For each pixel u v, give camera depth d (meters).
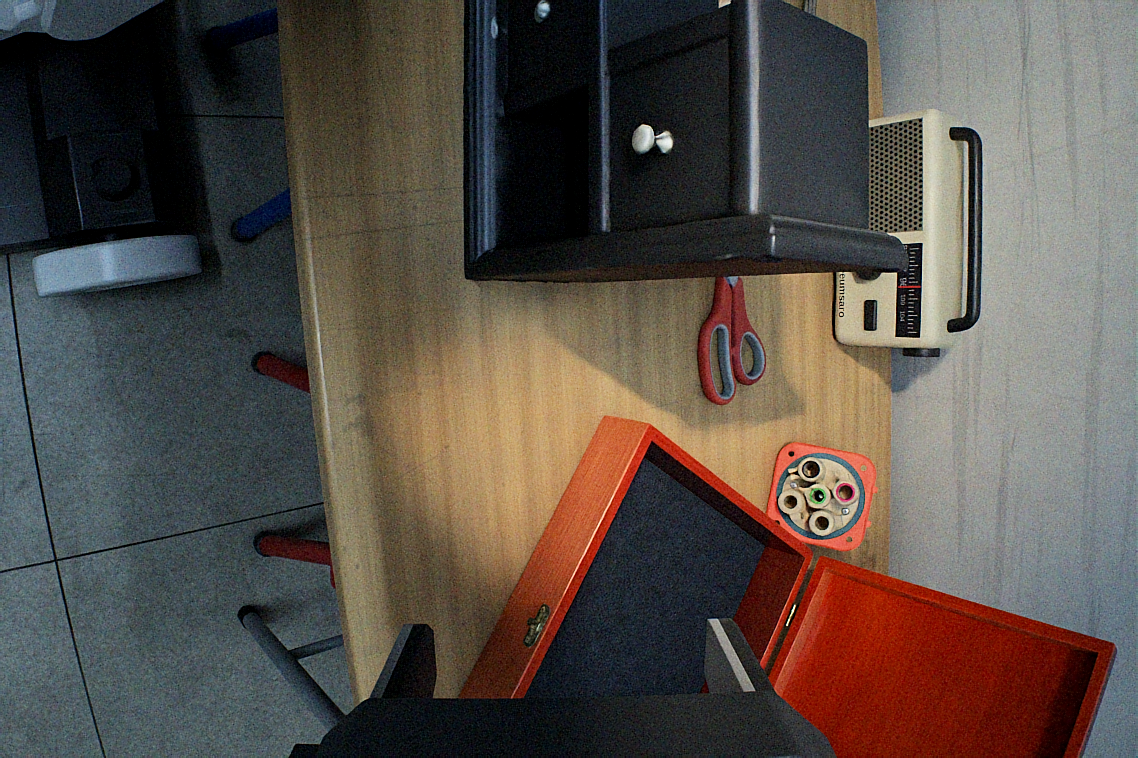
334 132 0.405
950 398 0.731
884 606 0.579
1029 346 0.659
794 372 0.663
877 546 0.775
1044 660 0.481
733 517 0.601
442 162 0.446
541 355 0.500
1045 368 0.649
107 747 0.971
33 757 0.910
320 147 0.401
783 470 0.648
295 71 0.390
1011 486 0.689
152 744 1.009
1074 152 0.598
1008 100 0.638
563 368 0.511
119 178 0.734
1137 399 0.584
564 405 0.514
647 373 0.557
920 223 0.604
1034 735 0.460
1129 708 0.607
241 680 1.086
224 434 1.052
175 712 1.028
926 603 0.555
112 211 0.764
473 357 0.469
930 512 0.765
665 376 0.568
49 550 0.920
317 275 0.407
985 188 0.671
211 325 1.031
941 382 0.737
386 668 0.191
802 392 0.673
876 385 0.748
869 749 0.527
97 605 0.960
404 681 0.185
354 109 0.411
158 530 1.005
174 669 1.026
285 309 1.092
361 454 0.430
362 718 0.151
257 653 1.099
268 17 0.870
